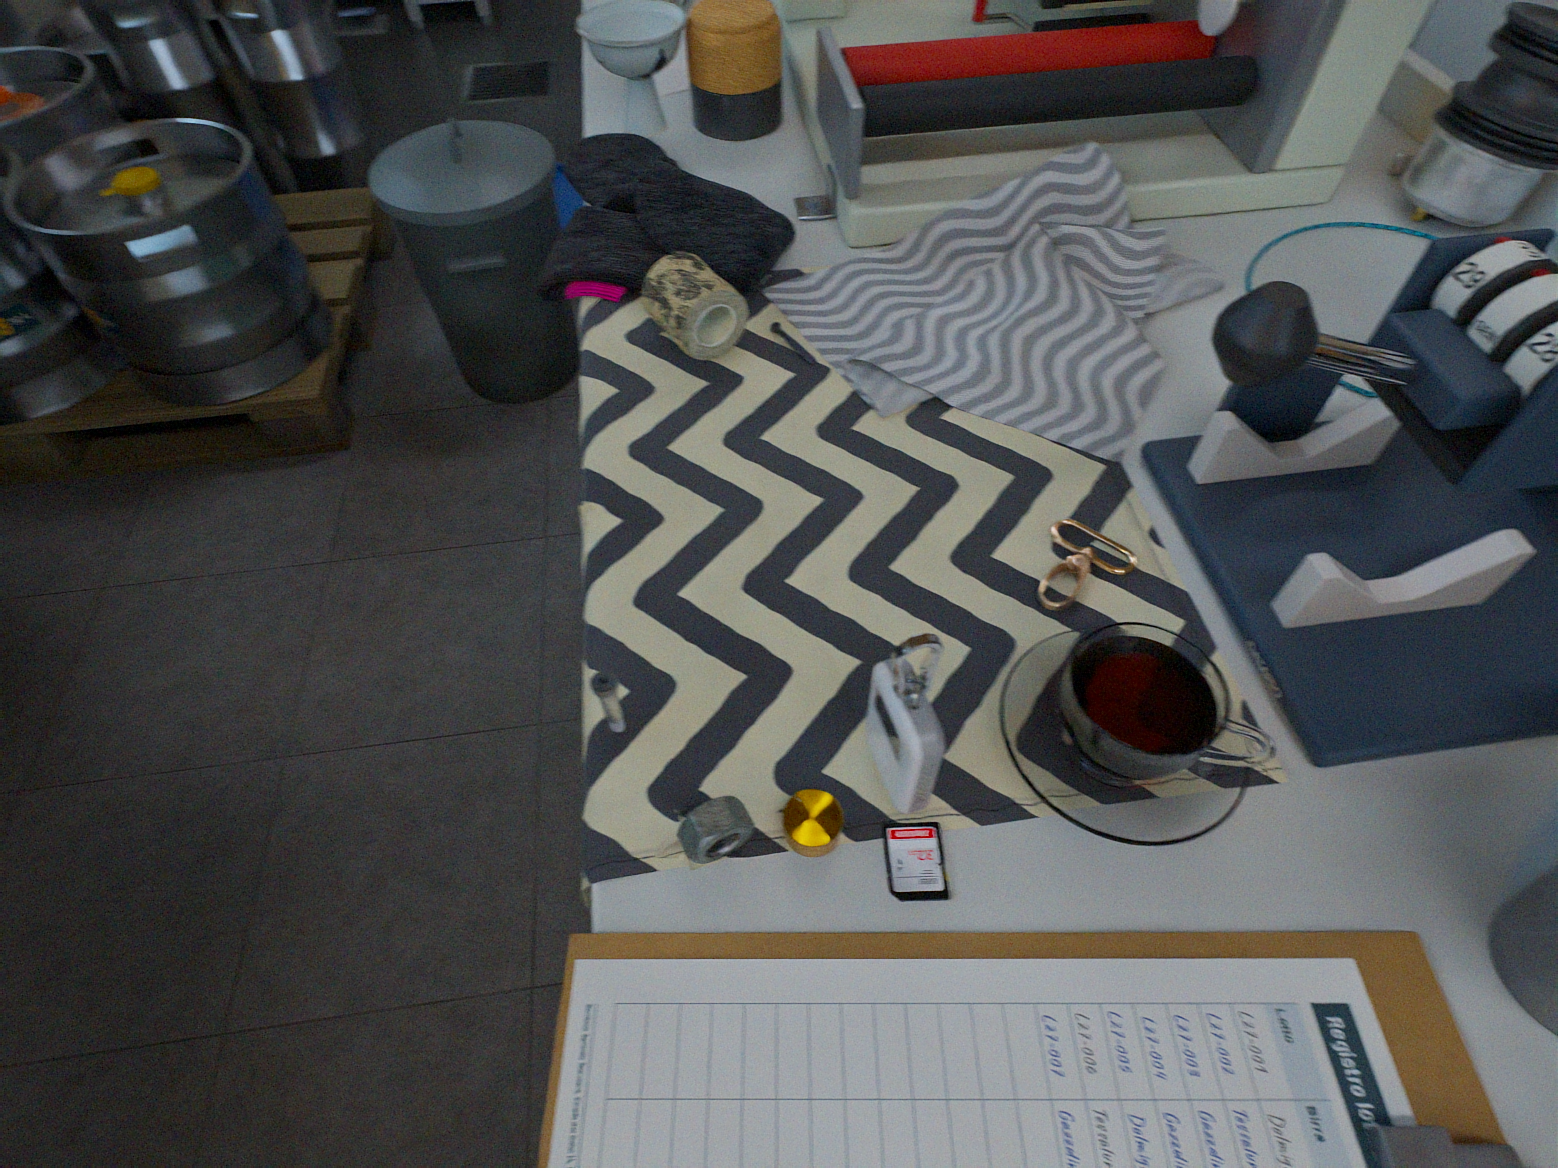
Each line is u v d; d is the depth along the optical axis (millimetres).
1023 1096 307
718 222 620
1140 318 568
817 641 429
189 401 1677
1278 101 595
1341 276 606
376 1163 1056
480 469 1772
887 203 618
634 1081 312
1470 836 365
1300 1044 316
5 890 1267
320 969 1193
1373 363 323
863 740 396
